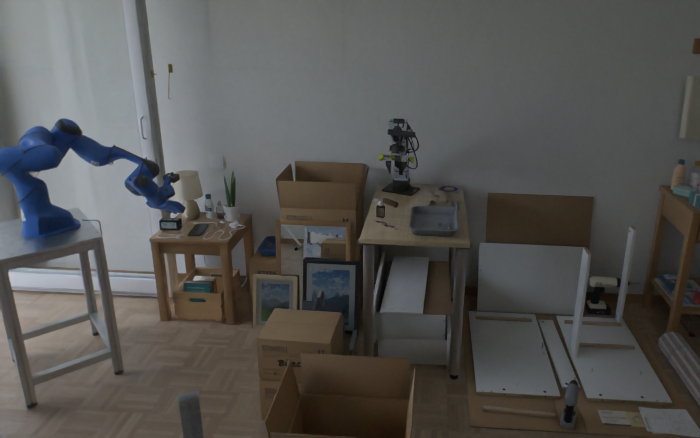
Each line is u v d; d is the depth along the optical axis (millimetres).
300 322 2318
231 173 3210
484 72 2947
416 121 3051
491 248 3177
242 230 3107
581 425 2329
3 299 2193
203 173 3220
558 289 3161
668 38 2839
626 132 3002
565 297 3159
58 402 2403
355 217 2878
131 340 2846
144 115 2898
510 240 3185
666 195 2965
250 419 2329
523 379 2581
